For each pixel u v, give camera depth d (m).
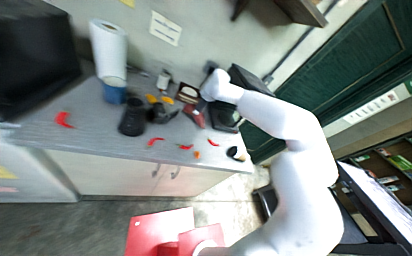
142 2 0.554
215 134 0.697
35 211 0.757
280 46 0.741
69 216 0.805
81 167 0.520
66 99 0.428
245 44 0.717
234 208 1.389
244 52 0.749
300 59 0.811
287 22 0.655
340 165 0.950
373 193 0.892
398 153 1.816
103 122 0.436
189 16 0.603
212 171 0.684
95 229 0.821
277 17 0.635
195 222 1.120
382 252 0.695
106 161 0.500
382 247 0.699
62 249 0.715
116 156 0.404
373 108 1.253
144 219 0.960
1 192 0.584
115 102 0.499
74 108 0.420
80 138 0.370
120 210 0.938
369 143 1.962
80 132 0.381
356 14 0.641
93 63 0.688
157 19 0.600
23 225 0.707
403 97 1.171
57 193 0.662
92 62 0.689
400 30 0.824
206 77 0.826
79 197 0.836
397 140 1.774
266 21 0.644
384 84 1.042
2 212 0.703
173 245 0.691
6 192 0.589
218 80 0.435
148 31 0.634
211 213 1.236
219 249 0.388
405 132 1.709
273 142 1.811
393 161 1.750
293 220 0.193
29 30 0.331
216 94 0.426
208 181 0.816
